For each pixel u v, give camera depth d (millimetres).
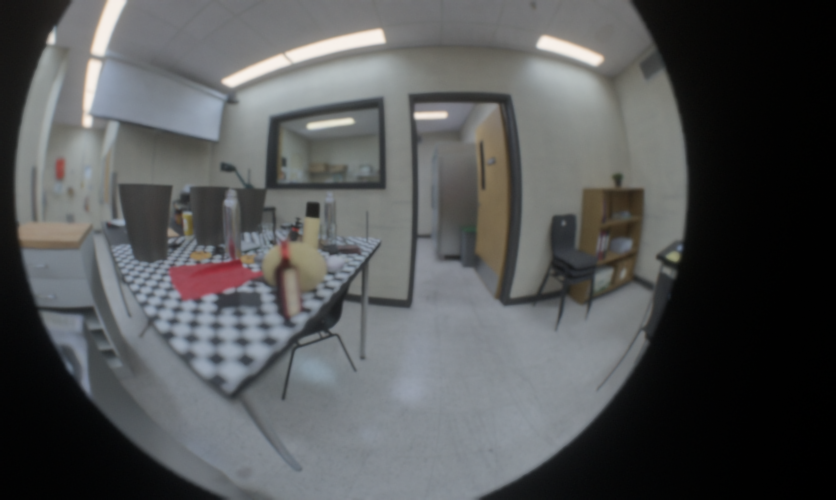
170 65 1605
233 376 182
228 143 2665
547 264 1350
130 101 1207
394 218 1897
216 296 414
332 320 1000
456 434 365
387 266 1903
